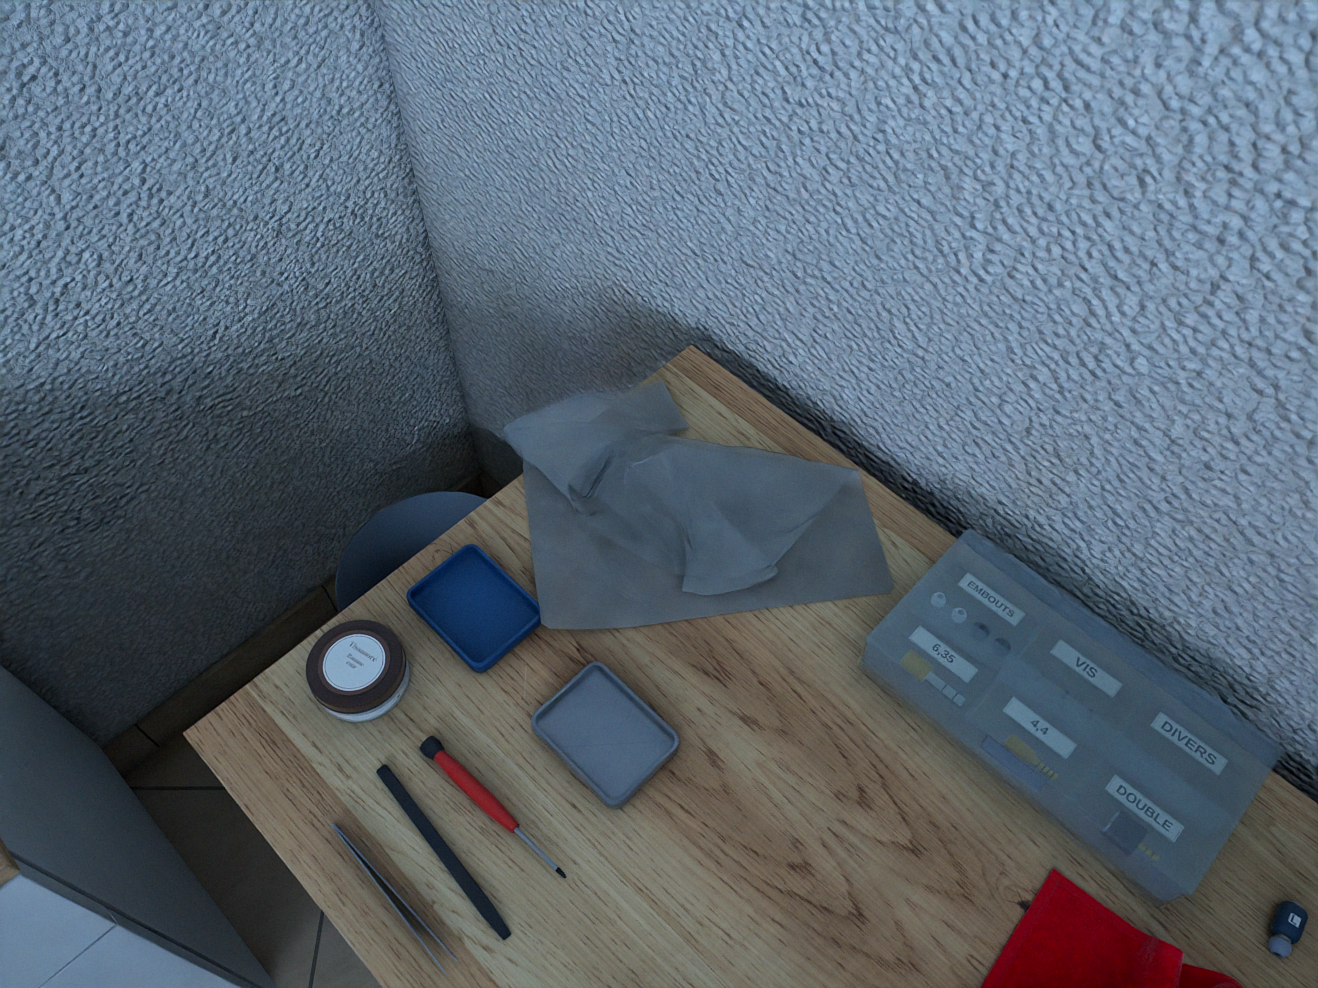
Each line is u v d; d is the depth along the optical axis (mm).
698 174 803
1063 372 658
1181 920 641
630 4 743
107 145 894
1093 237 583
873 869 656
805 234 756
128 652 1304
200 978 940
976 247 648
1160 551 691
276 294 1130
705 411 860
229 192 1010
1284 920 629
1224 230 525
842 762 694
